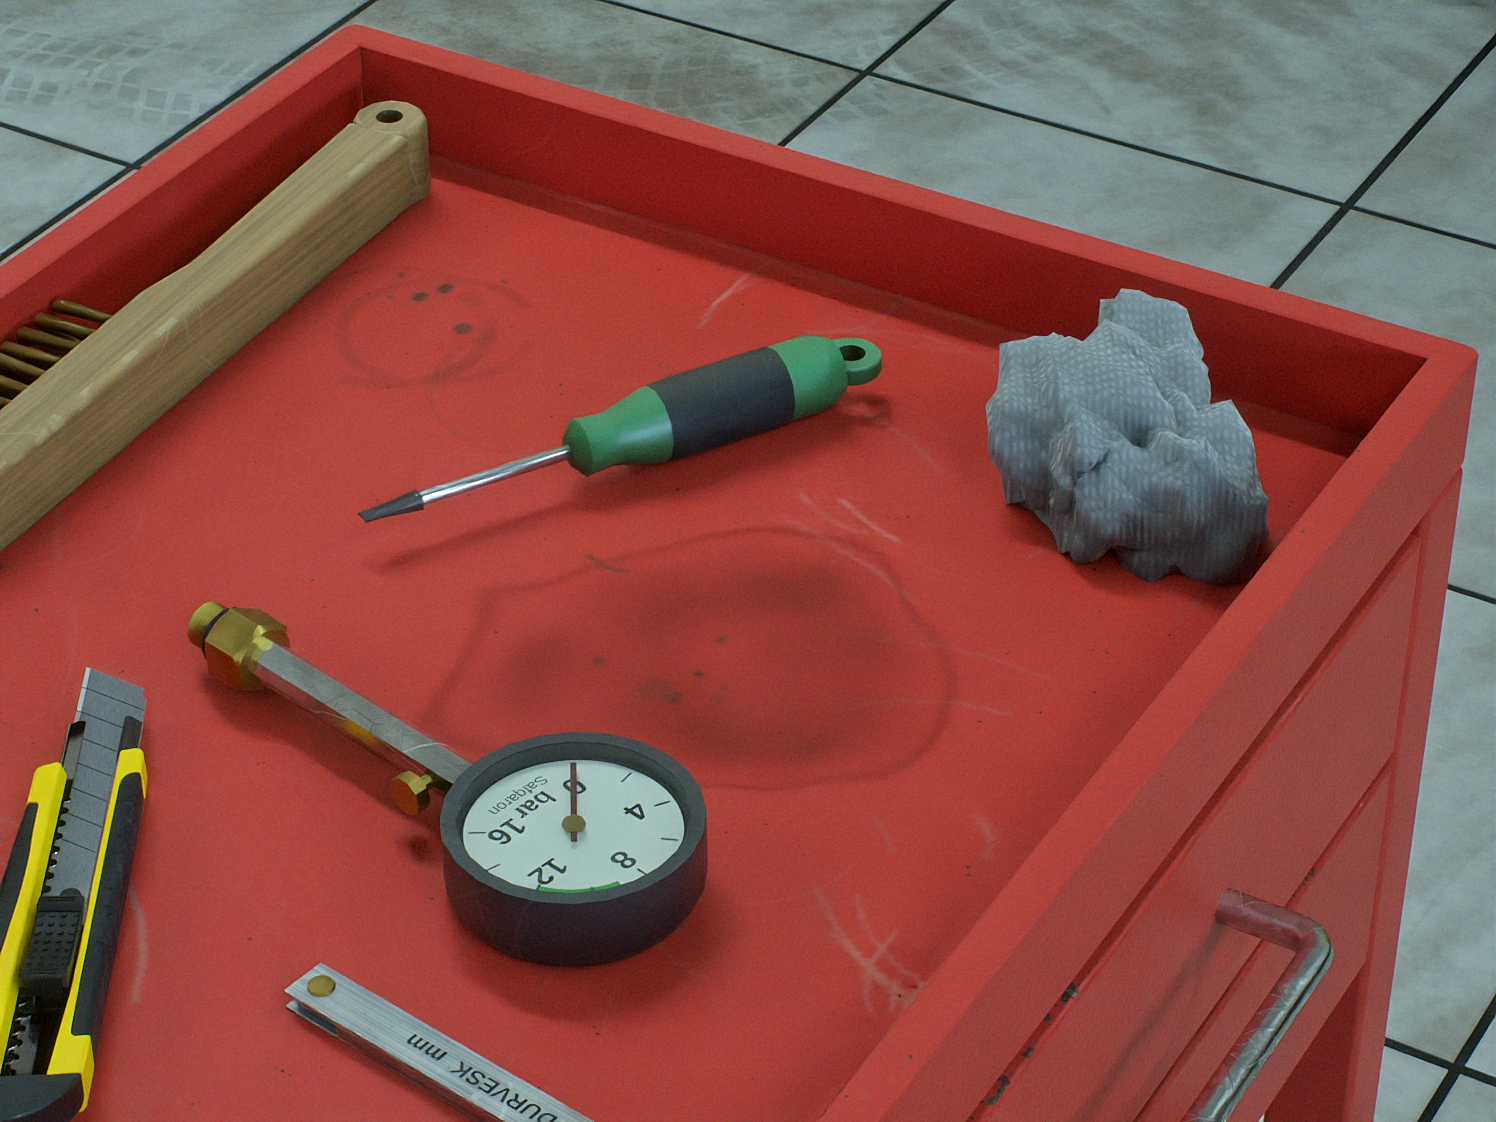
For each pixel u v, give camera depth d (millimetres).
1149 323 1056
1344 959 1123
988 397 1090
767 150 1141
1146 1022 954
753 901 907
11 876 894
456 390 1094
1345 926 1111
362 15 2885
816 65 2815
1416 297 2538
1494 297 2538
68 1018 853
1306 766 1016
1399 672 1075
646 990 880
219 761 952
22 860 899
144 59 2826
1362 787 1078
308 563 1023
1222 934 993
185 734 961
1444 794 2100
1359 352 1056
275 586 1014
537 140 1180
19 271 1084
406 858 920
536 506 1045
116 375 1053
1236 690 935
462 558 1025
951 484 1053
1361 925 1129
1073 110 2756
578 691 975
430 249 1161
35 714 968
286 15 2885
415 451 1068
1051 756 952
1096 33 2856
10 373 1076
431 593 1011
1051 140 2719
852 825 930
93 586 1014
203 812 935
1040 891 857
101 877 894
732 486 1053
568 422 1048
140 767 928
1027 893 856
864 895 908
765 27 2866
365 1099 851
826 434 1075
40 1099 831
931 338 1117
